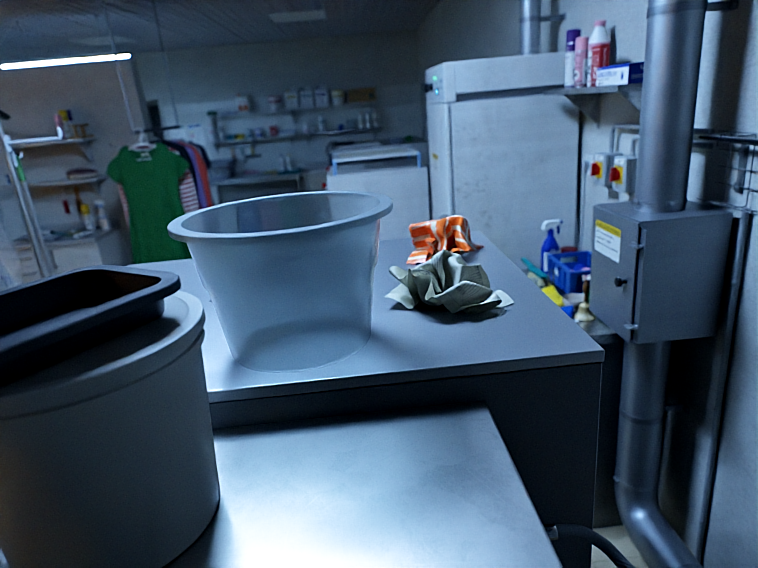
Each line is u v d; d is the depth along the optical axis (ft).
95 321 1.691
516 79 8.198
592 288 6.381
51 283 2.133
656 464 6.494
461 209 8.800
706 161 5.642
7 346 1.493
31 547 1.767
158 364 1.771
